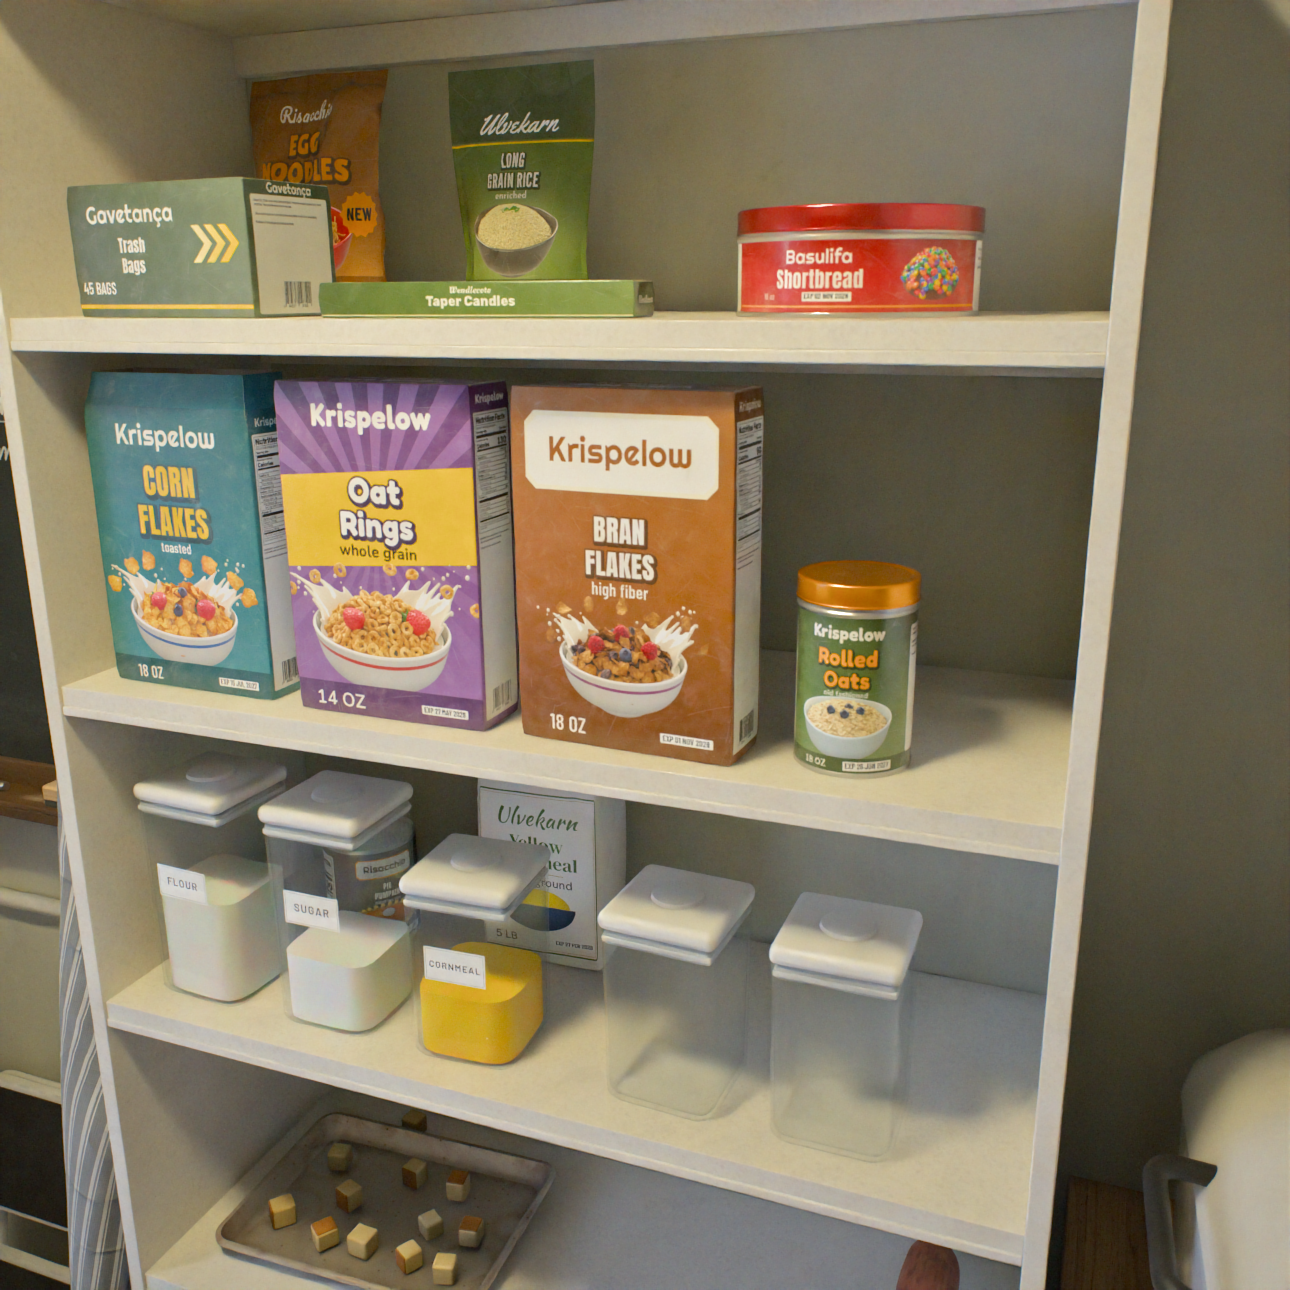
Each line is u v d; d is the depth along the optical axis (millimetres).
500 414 1018
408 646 1051
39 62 1089
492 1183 1492
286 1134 1584
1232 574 1102
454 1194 1456
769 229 898
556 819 1277
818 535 1233
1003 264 1106
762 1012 1241
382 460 1013
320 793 1190
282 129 1211
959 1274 1309
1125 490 1117
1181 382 1078
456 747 1025
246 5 1164
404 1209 1451
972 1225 962
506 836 1304
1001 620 1188
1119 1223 1239
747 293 936
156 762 1304
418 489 1007
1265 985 1185
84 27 1130
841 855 1313
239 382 1061
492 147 1126
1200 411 1078
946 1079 1134
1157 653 1143
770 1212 1444
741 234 933
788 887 1347
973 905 1273
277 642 1126
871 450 1192
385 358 1340
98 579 1207
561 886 1296
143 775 1288
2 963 1871
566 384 967
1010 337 785
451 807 1486
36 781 1709
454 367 1333
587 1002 1261
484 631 1028
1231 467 1081
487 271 1148
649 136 1193
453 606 1024
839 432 1199
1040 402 1124
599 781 982
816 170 1144
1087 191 1066
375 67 1274
